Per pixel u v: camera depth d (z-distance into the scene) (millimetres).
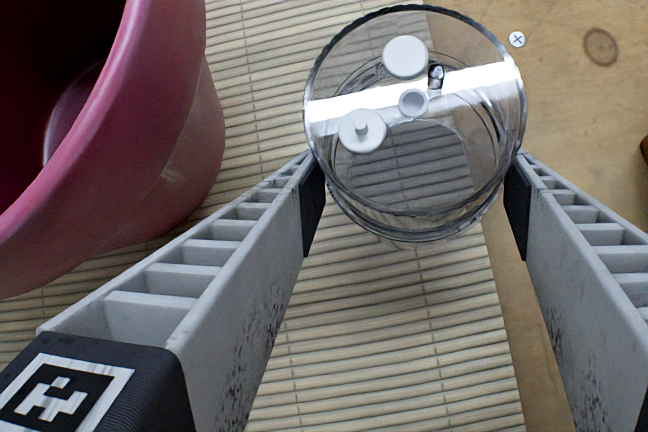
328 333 203
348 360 199
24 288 123
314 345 202
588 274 74
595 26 230
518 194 124
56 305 222
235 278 78
